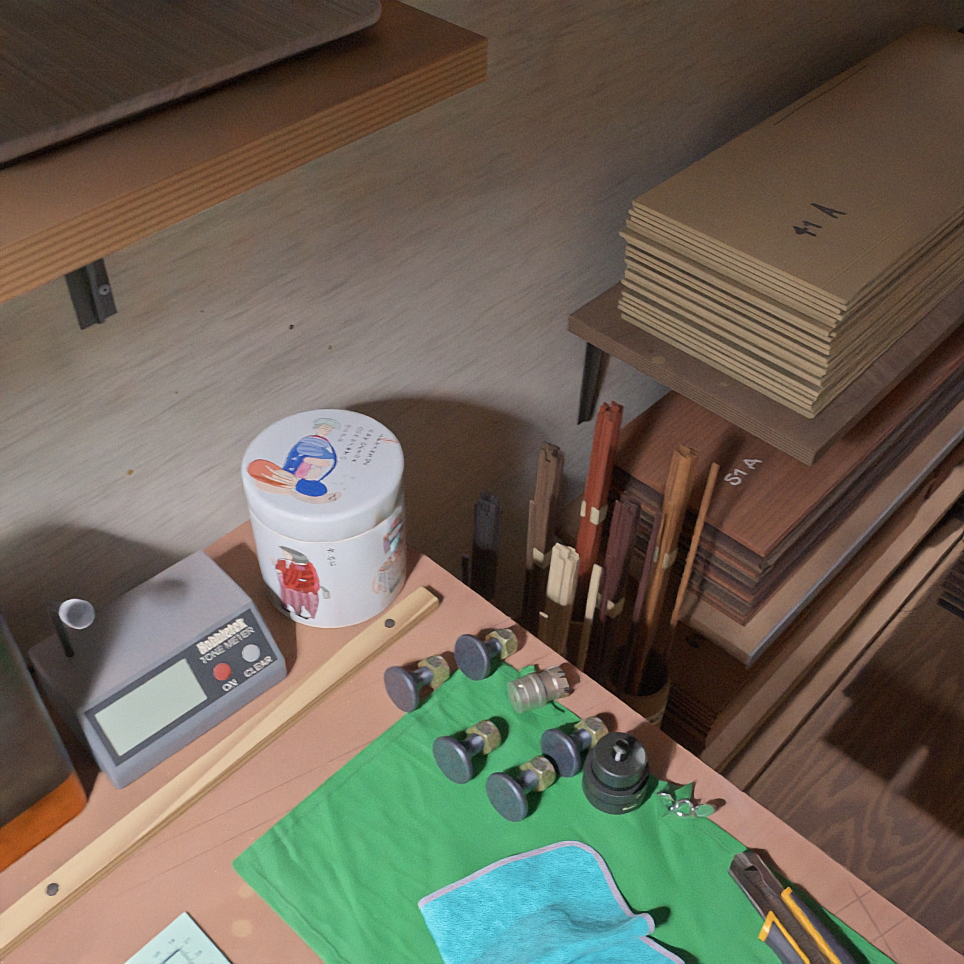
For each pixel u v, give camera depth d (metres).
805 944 0.611
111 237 0.368
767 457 1.185
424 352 0.926
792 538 1.131
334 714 0.724
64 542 0.728
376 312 0.851
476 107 0.816
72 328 0.646
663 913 0.633
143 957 0.606
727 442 1.200
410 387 0.937
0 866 0.638
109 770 0.664
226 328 0.739
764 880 0.634
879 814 1.667
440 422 1.001
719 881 0.647
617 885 0.644
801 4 1.109
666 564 1.066
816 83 1.228
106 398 0.692
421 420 0.976
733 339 0.975
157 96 0.379
